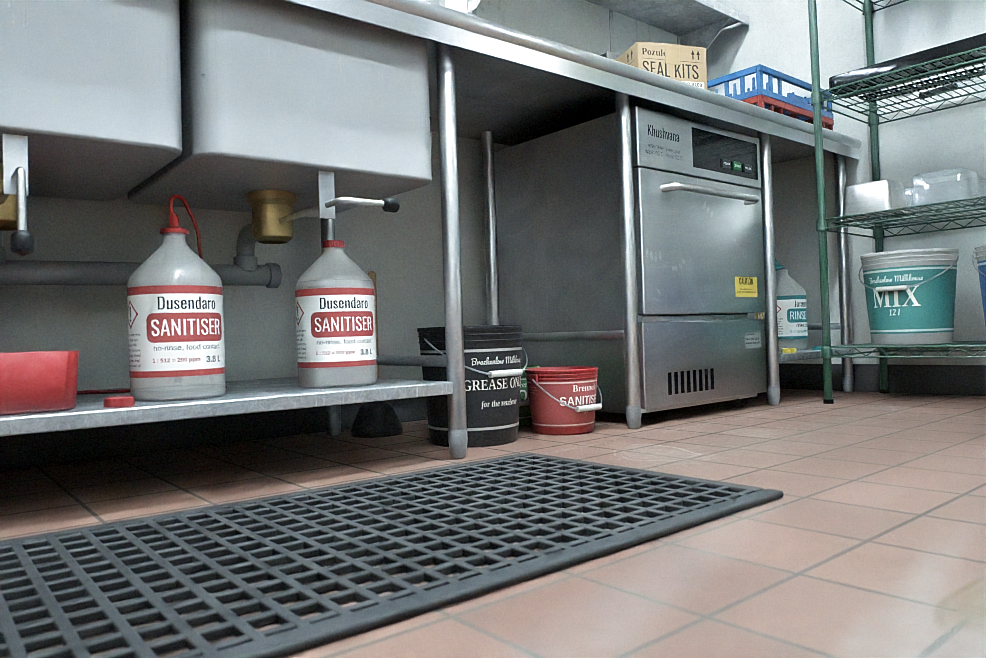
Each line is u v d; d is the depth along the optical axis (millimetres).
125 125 1126
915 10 2465
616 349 1972
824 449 1467
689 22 2956
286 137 1293
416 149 1468
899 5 2504
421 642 609
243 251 1672
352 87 1379
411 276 2217
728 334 2150
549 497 1082
